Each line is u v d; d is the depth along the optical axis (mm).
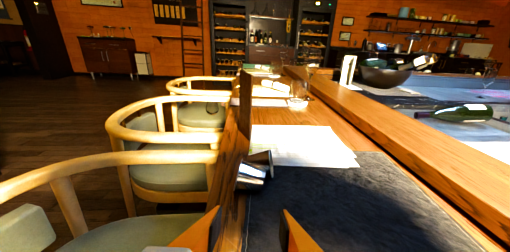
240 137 542
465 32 5265
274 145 493
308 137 556
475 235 295
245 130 536
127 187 853
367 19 4869
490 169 382
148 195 853
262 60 4407
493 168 386
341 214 311
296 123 660
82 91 3466
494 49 5349
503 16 5167
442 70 4971
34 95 3113
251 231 274
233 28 4142
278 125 614
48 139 1928
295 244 104
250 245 255
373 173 417
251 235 268
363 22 4886
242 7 4441
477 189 323
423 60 1209
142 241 577
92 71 4308
